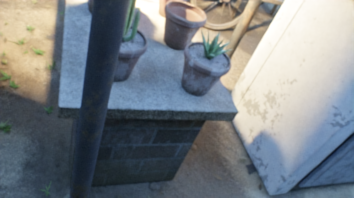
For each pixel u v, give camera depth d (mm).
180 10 974
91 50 448
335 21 962
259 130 1297
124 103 685
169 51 939
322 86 996
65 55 753
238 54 2175
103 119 568
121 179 1012
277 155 1182
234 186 1199
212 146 1332
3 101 1158
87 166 654
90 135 578
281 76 1186
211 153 1301
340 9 947
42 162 1012
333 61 961
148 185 1078
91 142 595
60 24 1721
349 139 996
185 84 784
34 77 1314
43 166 1002
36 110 1175
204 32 2287
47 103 1221
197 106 764
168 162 1012
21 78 1286
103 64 460
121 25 427
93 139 591
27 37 1528
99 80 482
